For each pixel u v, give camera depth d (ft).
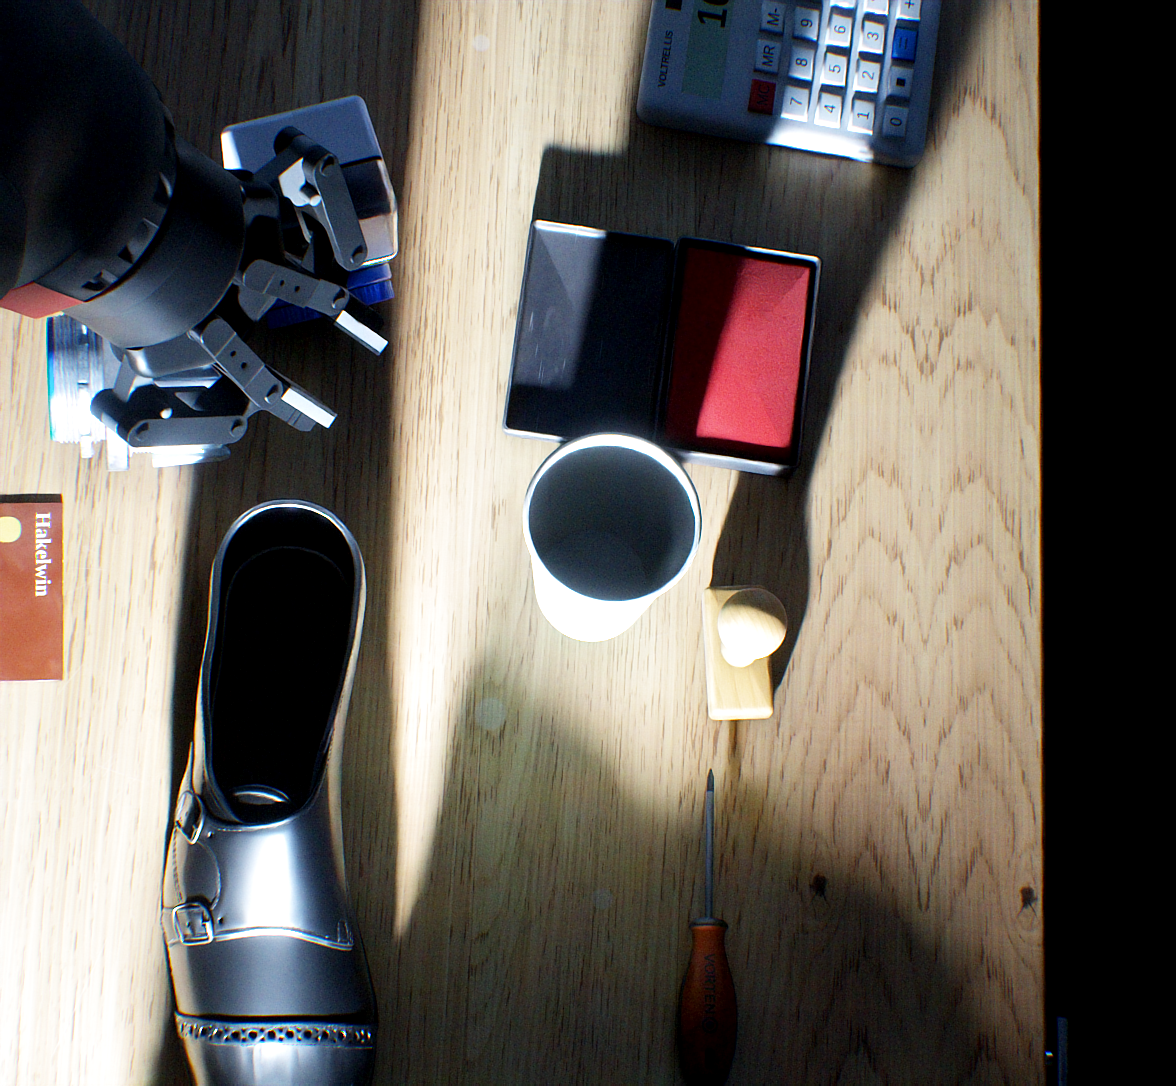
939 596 4.989
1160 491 8.413
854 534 5.007
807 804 4.873
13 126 3.204
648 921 4.798
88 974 4.700
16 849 4.744
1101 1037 7.972
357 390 5.003
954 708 4.938
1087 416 8.457
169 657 4.851
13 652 4.827
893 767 4.902
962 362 5.108
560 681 4.894
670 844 4.835
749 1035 4.761
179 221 3.619
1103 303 8.556
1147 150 8.701
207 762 4.532
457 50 5.189
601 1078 4.723
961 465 5.056
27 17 3.222
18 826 4.755
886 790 4.890
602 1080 4.722
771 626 4.698
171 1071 4.670
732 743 4.890
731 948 4.797
